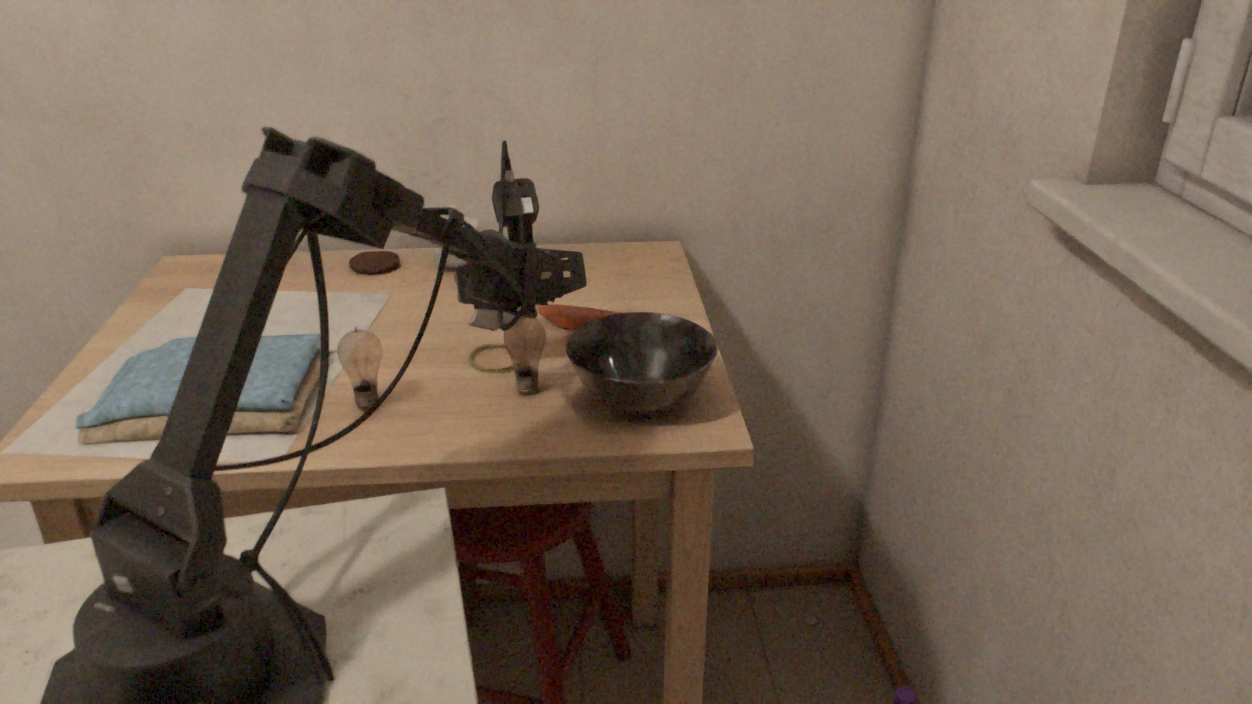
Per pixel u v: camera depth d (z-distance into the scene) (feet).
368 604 2.746
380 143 4.829
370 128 4.791
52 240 4.917
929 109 4.847
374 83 4.693
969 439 4.521
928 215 4.910
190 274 4.719
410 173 4.911
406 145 4.844
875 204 5.198
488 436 3.456
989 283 4.253
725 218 5.164
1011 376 4.080
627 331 3.815
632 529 5.768
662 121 4.896
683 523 3.663
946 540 4.836
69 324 5.132
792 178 5.092
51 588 2.802
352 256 4.923
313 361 3.830
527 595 4.597
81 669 2.253
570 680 5.632
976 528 4.481
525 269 3.168
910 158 5.095
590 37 4.678
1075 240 3.543
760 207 5.152
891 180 5.143
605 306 4.408
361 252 4.869
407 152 4.861
